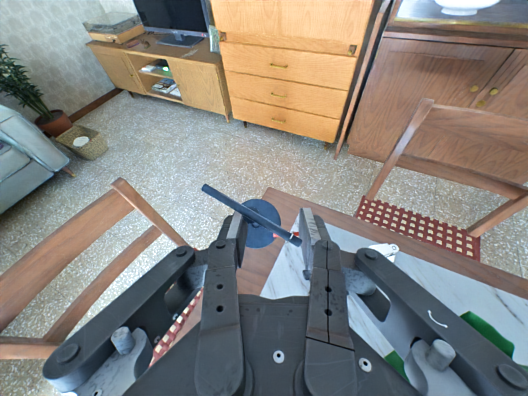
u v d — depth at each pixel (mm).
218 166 1666
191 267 98
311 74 1224
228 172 1619
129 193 479
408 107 1152
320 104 1338
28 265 383
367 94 1201
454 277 375
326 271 80
